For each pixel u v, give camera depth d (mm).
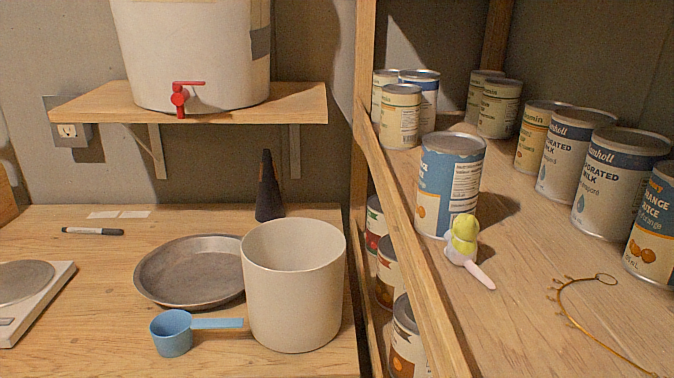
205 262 875
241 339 690
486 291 421
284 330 643
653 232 423
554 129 581
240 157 1067
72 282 811
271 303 625
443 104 1039
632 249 449
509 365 339
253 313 662
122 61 960
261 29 750
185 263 871
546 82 788
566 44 724
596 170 496
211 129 1034
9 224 996
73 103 784
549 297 411
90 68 962
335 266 630
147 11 661
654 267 429
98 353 659
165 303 715
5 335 652
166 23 665
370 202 1007
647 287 431
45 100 934
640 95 560
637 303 409
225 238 907
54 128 960
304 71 990
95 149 1039
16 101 983
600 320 389
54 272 786
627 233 502
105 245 926
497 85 805
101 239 947
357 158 1029
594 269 457
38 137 1020
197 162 1067
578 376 331
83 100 805
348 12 943
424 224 506
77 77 969
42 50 941
